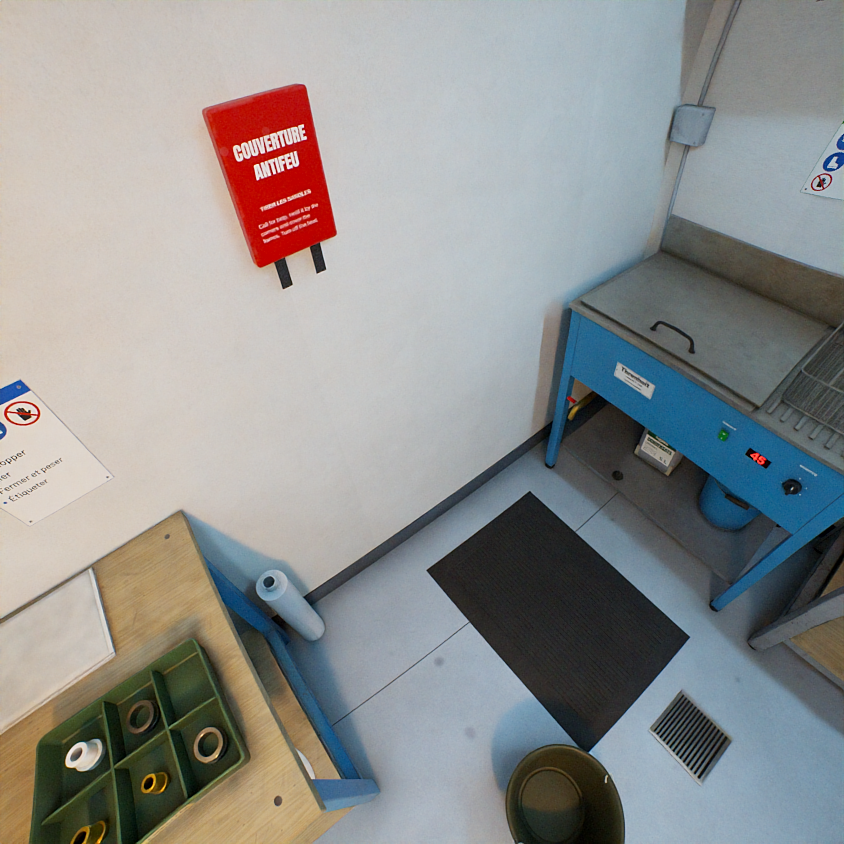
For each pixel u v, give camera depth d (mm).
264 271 872
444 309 1262
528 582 1739
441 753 1373
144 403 865
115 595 921
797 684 1377
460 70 849
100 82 546
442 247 1122
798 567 1638
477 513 1988
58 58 516
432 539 1925
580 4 917
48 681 791
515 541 1867
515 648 1574
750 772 1242
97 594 912
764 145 1239
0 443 717
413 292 1155
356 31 694
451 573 1802
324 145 788
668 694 1409
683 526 1642
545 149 1124
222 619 874
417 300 1180
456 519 1978
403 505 1753
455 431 1673
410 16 729
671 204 1562
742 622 1531
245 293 874
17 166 544
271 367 1020
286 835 623
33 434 745
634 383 1403
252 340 948
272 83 669
